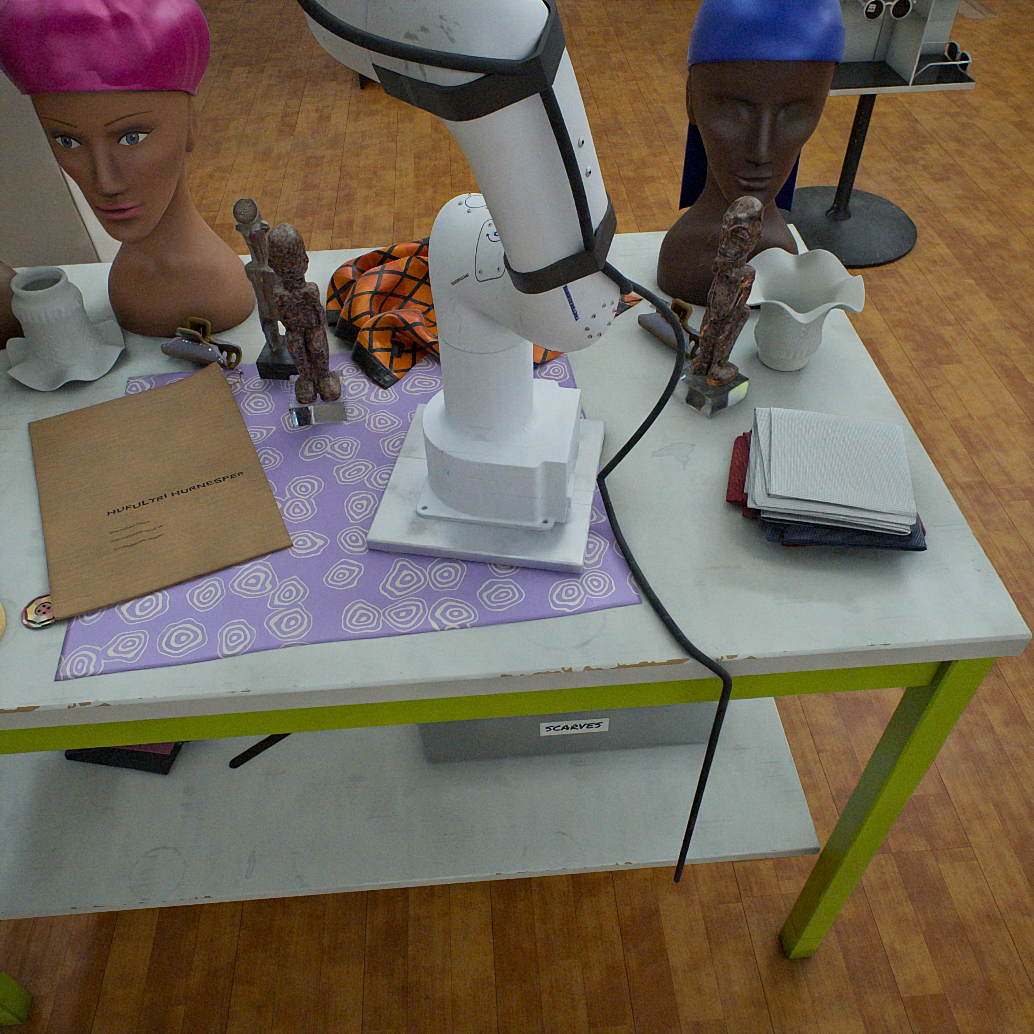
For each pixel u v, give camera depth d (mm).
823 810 1493
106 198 909
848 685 828
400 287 1087
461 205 678
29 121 1686
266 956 1352
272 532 850
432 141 3313
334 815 1198
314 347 891
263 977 1332
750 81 876
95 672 748
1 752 806
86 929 1385
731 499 859
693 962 1334
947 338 2398
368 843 1170
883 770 953
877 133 3279
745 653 749
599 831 1175
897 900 1389
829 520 796
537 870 1142
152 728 796
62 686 741
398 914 1391
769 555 823
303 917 1391
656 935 1361
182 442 943
